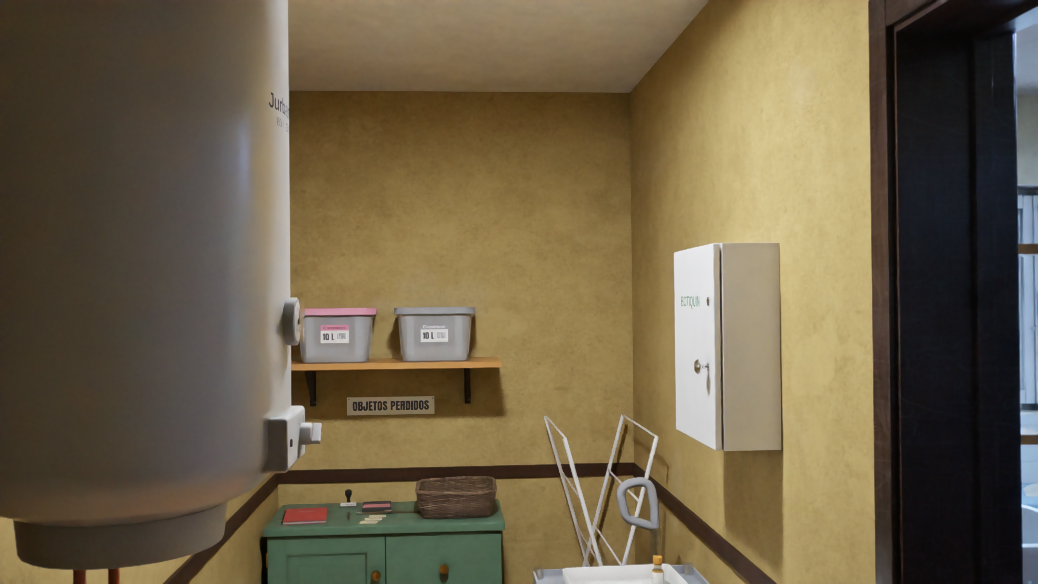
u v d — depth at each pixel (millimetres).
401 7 2664
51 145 1027
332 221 3676
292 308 1231
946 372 1539
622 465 3745
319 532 3260
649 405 3460
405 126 3699
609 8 2692
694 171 2808
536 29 2891
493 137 3726
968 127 1545
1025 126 3889
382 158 3692
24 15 1028
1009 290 1548
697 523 2775
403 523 3306
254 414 1154
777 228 2099
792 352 2017
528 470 3717
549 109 3742
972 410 1542
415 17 2759
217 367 1106
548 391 3734
